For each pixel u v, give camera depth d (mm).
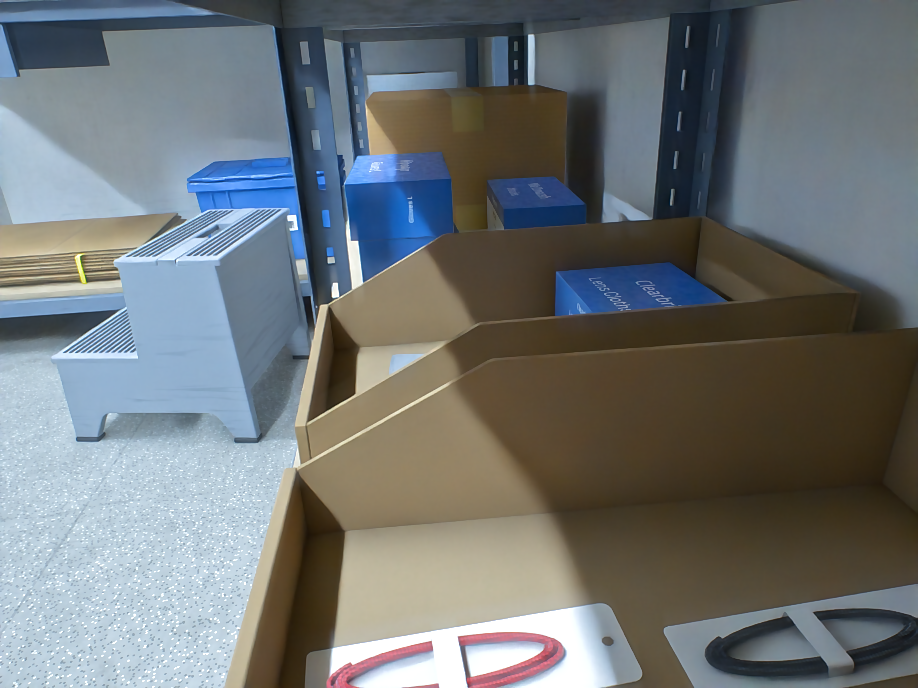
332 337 616
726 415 375
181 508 1165
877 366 370
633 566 349
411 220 743
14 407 1537
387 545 372
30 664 873
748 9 584
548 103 966
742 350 358
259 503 1170
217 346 1266
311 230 648
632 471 386
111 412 1350
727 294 579
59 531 1120
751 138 596
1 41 1488
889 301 442
